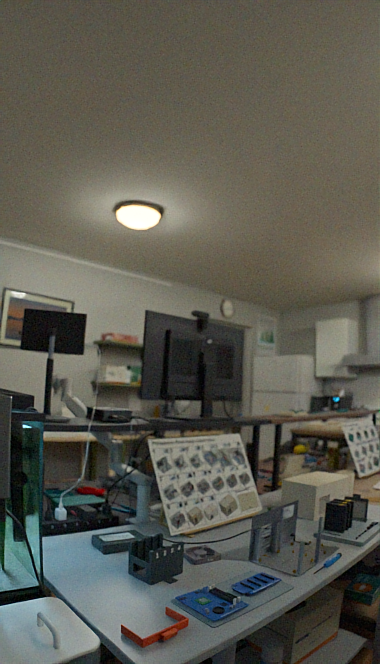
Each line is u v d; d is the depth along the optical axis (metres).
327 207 2.582
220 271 4.250
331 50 1.243
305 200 2.513
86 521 1.093
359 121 1.644
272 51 1.290
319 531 0.901
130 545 0.814
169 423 1.346
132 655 0.501
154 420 1.363
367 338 4.815
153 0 1.082
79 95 1.581
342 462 2.365
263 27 1.177
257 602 0.687
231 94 1.565
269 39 1.231
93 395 3.904
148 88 1.545
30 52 1.294
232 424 1.538
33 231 3.259
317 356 5.221
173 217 2.922
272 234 3.142
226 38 1.245
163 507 1.177
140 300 4.403
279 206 2.635
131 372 4.138
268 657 0.920
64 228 3.190
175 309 4.735
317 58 1.296
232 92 1.551
